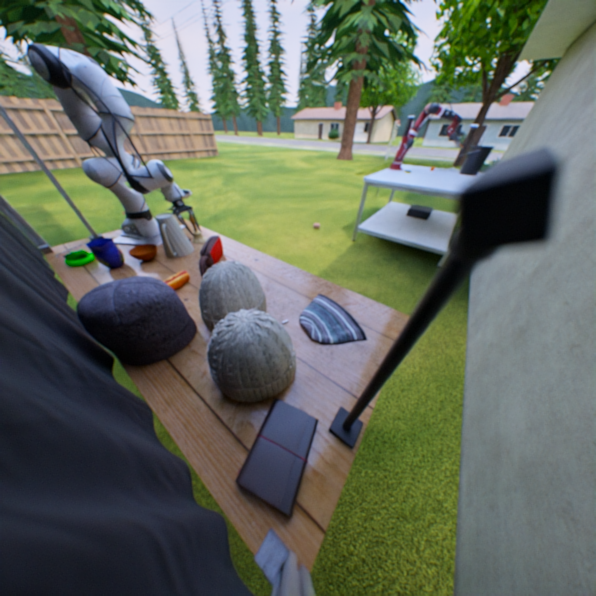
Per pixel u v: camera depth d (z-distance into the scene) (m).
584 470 0.537
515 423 0.809
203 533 0.246
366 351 0.589
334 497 0.354
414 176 2.573
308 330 0.619
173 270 0.892
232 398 0.471
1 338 0.214
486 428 0.946
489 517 0.725
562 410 0.662
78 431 0.192
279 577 0.266
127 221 1.076
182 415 0.448
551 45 3.084
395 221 3.034
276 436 0.402
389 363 0.224
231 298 0.550
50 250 0.980
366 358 0.571
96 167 0.854
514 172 0.064
